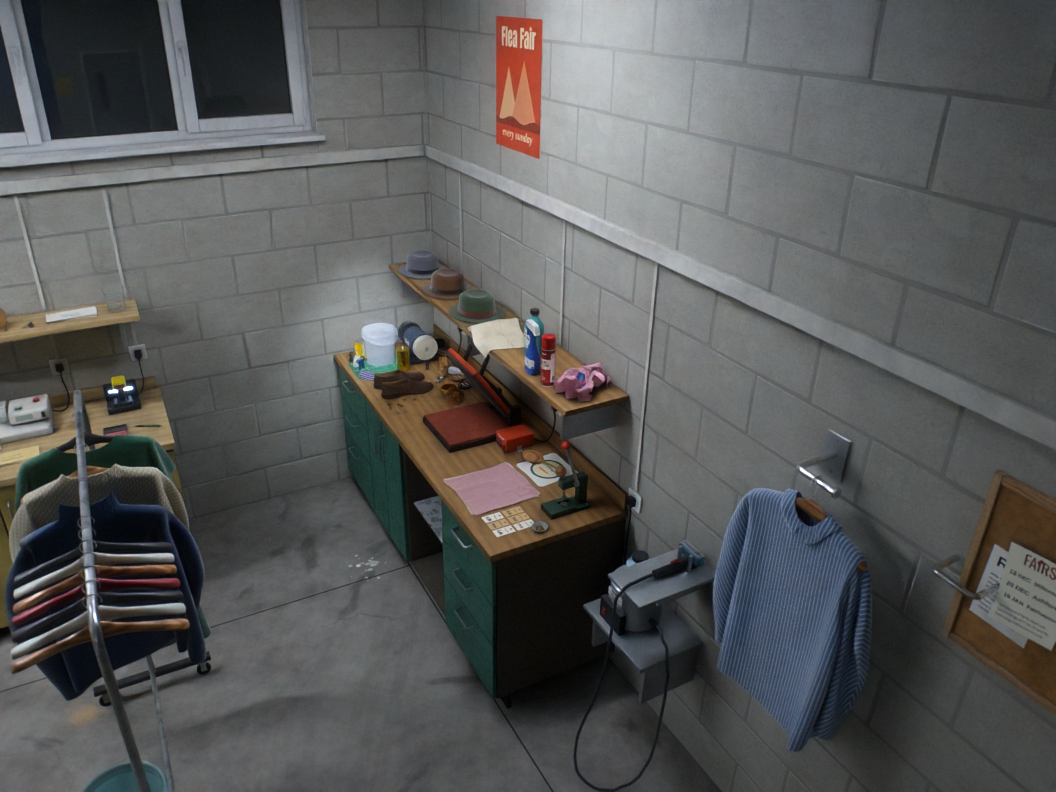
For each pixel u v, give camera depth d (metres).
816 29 2.058
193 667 3.735
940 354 1.933
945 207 1.842
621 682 3.695
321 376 4.819
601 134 3.014
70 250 3.895
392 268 4.597
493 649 3.352
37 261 3.844
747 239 2.443
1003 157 1.697
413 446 3.837
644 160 2.817
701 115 2.509
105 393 4.112
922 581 2.111
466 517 3.331
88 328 4.080
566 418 3.197
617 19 2.785
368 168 4.447
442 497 3.484
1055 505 1.722
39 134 3.691
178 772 3.227
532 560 3.243
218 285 4.311
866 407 2.166
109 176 3.821
